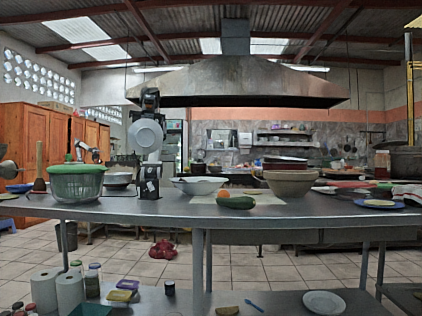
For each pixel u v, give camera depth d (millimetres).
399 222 741
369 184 1038
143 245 2897
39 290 1147
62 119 4096
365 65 4945
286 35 3650
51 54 4337
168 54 4746
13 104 3175
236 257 2577
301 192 1107
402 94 4460
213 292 1480
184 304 1338
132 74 5427
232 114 5300
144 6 2784
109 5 2815
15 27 3207
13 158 3187
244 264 2391
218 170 3120
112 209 861
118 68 5449
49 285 1175
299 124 5198
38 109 3463
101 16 3123
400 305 1215
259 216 786
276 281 2011
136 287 1403
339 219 755
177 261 2459
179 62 5291
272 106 3798
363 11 2874
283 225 768
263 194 1270
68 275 1230
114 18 3194
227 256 2607
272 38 3709
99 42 3856
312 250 2697
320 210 853
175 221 791
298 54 4270
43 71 4294
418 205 840
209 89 3151
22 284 1782
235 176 2992
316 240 965
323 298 1334
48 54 4289
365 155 5105
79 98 5501
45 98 4304
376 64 4526
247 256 2599
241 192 1351
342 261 2337
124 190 1380
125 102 5447
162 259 2498
